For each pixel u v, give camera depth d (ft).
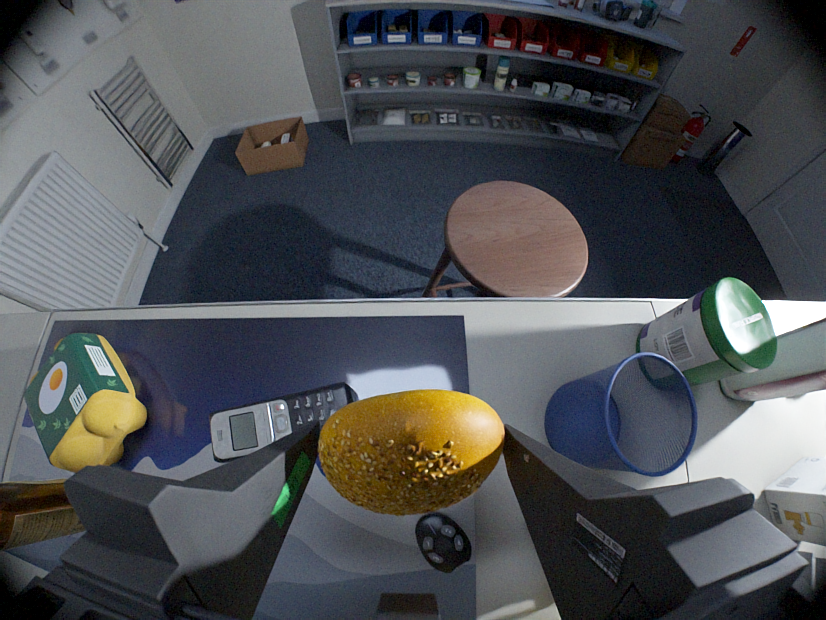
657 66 3.800
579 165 5.767
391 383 0.873
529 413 0.842
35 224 2.233
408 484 0.283
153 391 0.837
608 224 5.109
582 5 3.315
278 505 0.260
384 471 0.281
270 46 4.433
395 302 0.981
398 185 5.336
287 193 5.294
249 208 5.169
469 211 2.016
